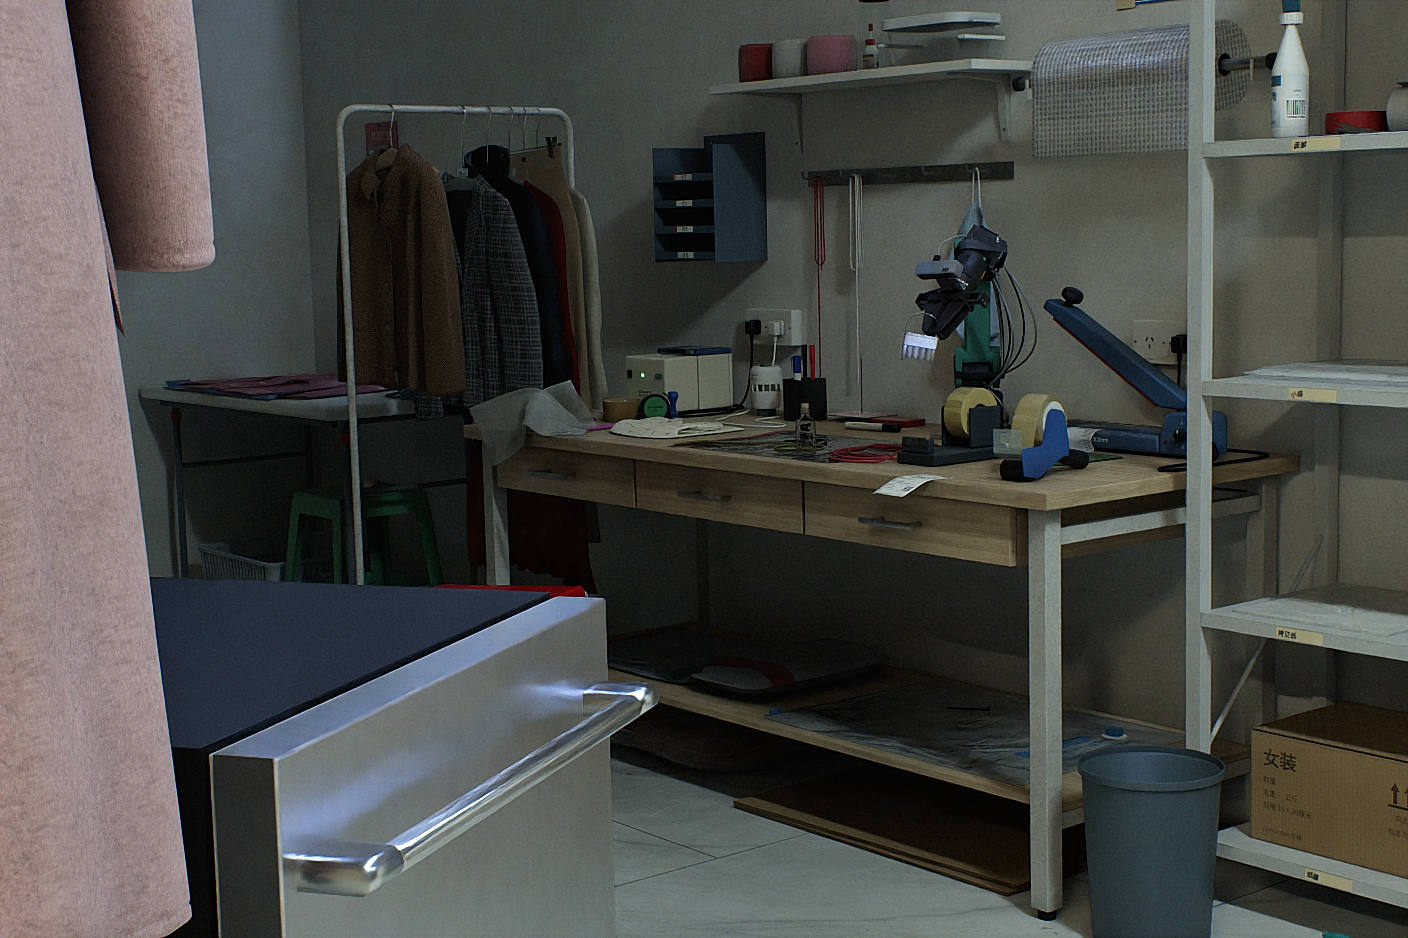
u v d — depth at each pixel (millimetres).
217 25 6501
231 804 1402
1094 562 4269
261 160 6632
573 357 5149
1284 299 3847
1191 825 3314
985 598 4522
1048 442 3570
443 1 5995
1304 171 3787
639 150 5337
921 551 3666
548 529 5308
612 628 5637
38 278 949
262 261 6662
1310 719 3598
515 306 5055
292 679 1611
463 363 4975
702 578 5185
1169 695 4149
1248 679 3884
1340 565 3808
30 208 945
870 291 4713
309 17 6619
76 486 967
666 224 5070
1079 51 3939
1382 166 3662
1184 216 4006
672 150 5064
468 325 5236
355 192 5154
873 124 4653
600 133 5461
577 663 1879
